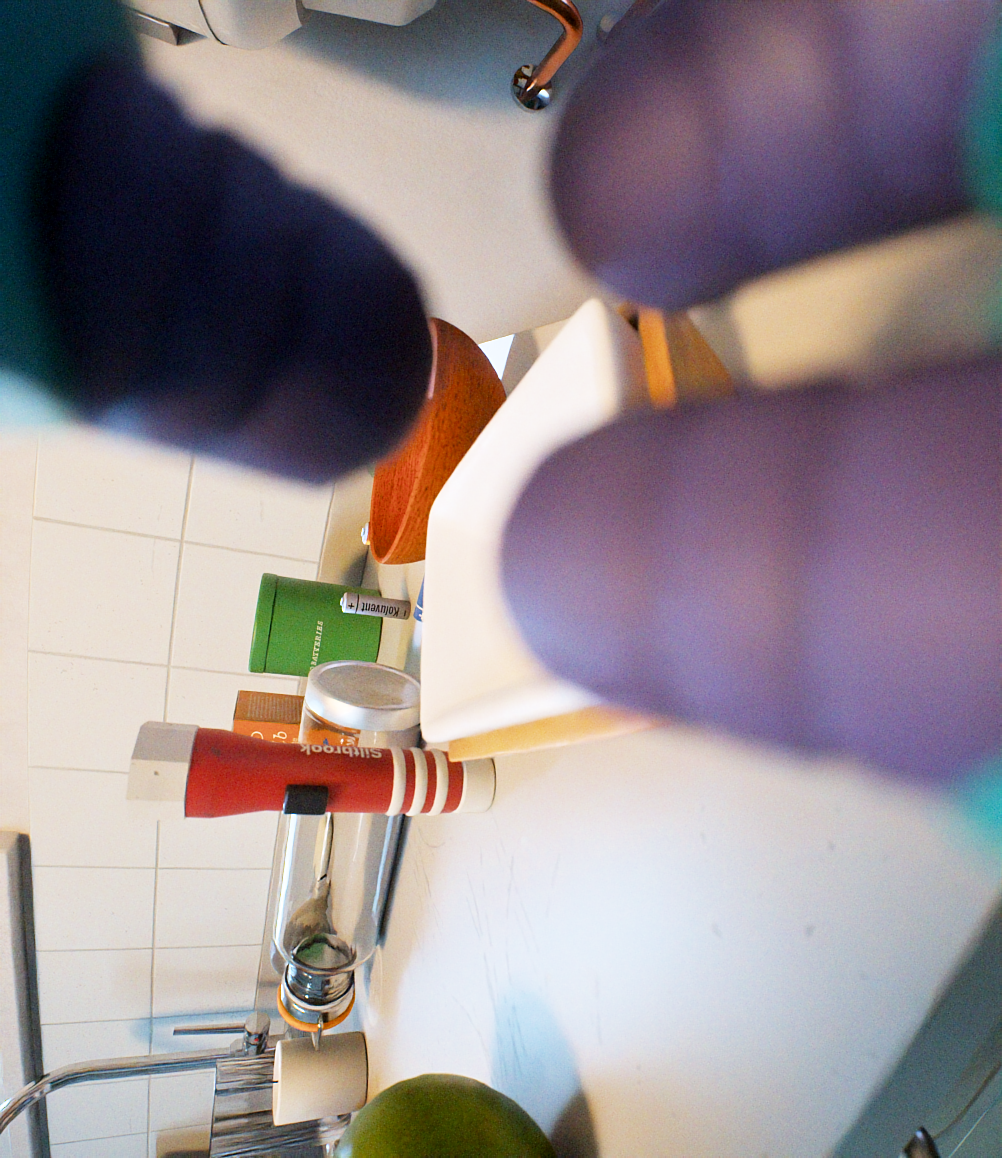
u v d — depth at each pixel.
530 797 0.205
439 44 0.514
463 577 0.194
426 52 0.512
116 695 0.593
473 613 0.190
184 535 0.571
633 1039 0.133
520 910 0.198
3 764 0.577
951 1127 0.297
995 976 0.082
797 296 0.123
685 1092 0.115
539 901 0.187
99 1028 0.713
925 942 0.079
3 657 0.547
